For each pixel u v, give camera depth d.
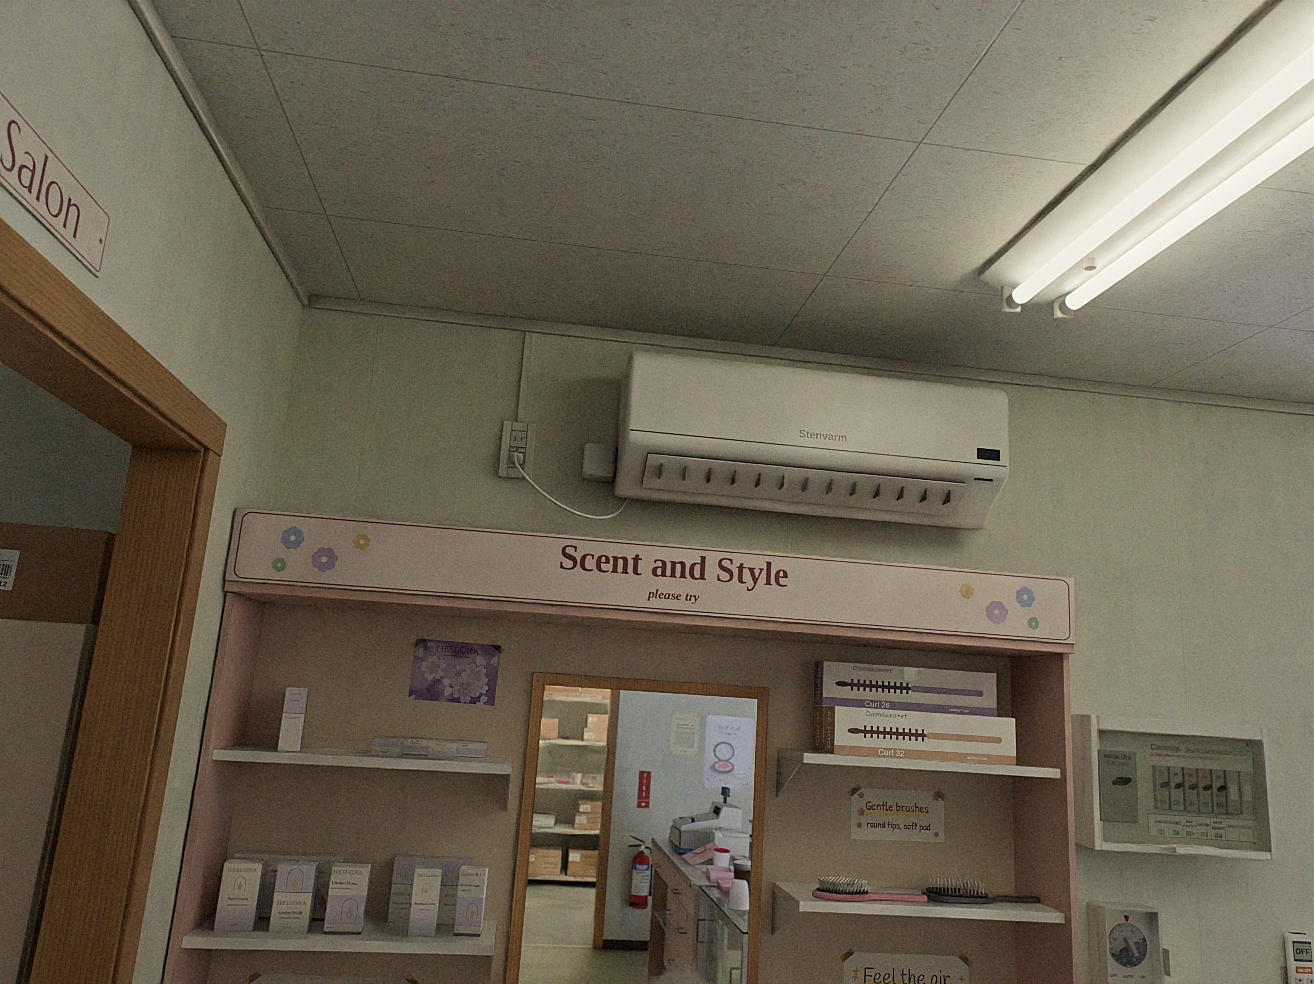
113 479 1.977
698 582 1.836
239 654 1.809
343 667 1.947
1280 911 2.129
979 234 1.661
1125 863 2.103
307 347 2.085
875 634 1.871
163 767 1.497
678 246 1.771
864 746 1.886
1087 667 2.181
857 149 1.435
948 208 1.583
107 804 1.442
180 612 1.516
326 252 1.891
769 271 1.848
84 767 1.448
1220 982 2.080
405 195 1.652
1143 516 2.274
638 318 2.114
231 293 1.639
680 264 1.842
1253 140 1.283
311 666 1.940
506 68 1.301
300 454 2.038
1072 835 1.865
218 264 1.566
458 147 1.497
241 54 1.311
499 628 2.004
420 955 1.862
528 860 1.911
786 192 1.564
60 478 1.964
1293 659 2.252
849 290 1.909
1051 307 1.930
